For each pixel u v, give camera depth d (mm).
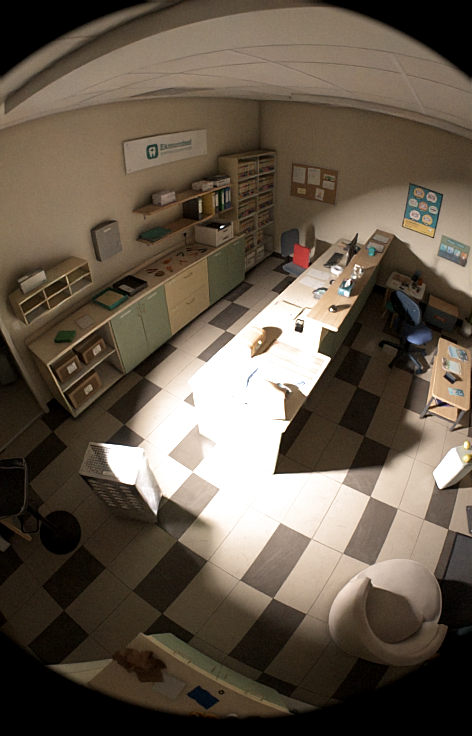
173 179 3589
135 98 2417
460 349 3401
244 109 3962
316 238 5260
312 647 1610
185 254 4074
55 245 2667
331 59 827
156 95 2353
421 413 3247
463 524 2203
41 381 3102
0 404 3341
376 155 3777
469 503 2352
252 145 4554
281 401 2307
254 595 1993
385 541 2241
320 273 4011
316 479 2763
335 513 2498
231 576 2120
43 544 2157
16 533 2185
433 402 3158
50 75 593
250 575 2124
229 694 875
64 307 3060
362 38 373
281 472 2834
